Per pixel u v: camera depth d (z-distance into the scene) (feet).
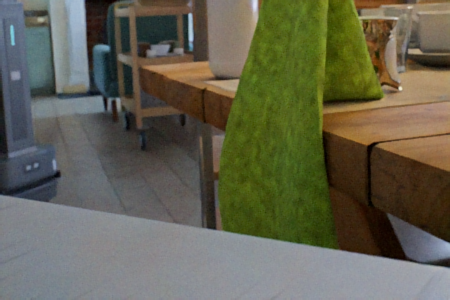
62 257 0.979
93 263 0.950
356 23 1.877
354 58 1.878
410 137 1.444
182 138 14.356
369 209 3.119
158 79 3.275
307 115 1.591
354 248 3.180
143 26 16.574
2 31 8.933
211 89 2.490
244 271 0.898
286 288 0.838
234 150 1.919
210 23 2.759
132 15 12.896
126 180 10.930
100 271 0.920
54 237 1.070
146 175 11.214
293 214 1.619
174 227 1.094
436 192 1.191
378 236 3.031
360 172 1.426
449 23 2.840
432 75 2.603
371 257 0.929
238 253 0.966
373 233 3.039
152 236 1.055
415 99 1.972
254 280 0.867
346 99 1.993
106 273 0.912
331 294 0.815
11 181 8.904
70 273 0.917
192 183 10.561
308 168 1.572
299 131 1.619
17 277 0.911
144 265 0.935
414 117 1.681
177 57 13.288
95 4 24.880
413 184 1.258
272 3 1.798
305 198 1.574
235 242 1.012
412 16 2.964
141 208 9.323
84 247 1.018
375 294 0.810
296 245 0.988
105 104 18.903
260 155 1.855
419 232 3.685
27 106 9.373
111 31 16.457
